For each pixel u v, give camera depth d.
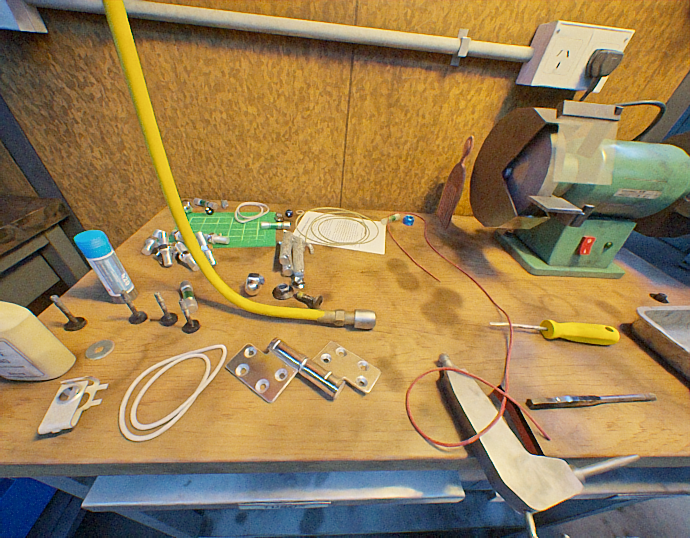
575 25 0.385
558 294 0.420
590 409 0.272
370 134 0.512
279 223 0.498
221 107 0.476
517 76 0.461
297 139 0.513
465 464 0.240
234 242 0.454
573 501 0.598
